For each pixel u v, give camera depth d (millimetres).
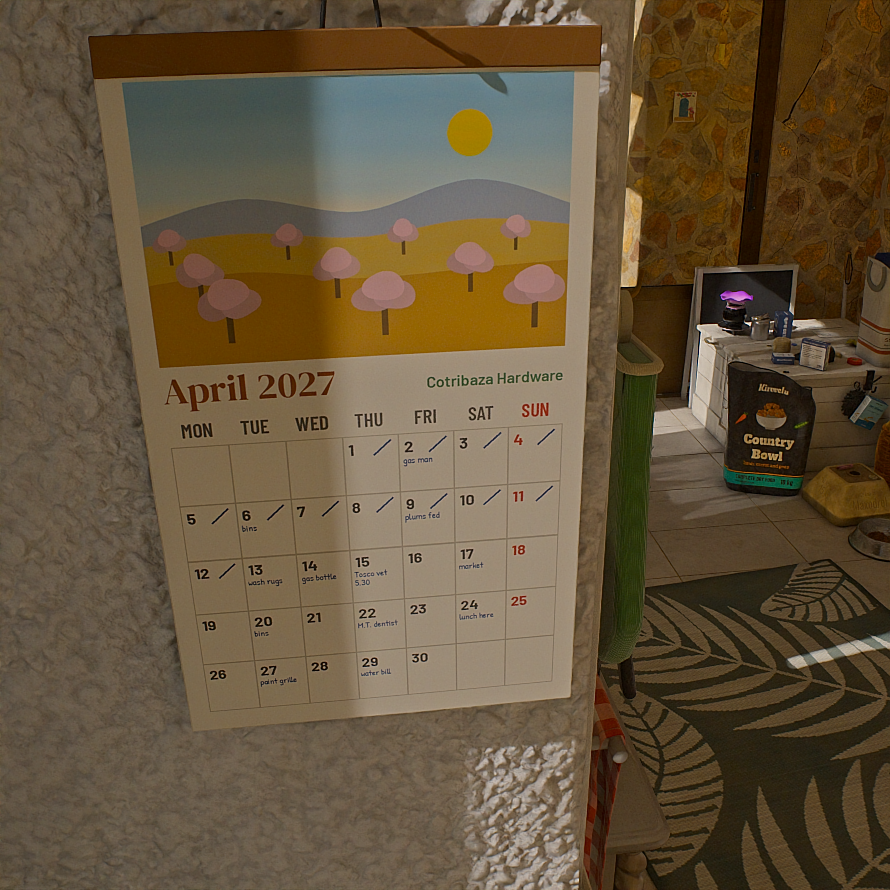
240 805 621
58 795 600
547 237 480
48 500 519
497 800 648
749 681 2849
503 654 580
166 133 437
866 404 3998
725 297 4465
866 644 3003
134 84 427
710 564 3475
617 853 1344
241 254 464
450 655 576
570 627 579
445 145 455
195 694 564
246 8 433
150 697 578
